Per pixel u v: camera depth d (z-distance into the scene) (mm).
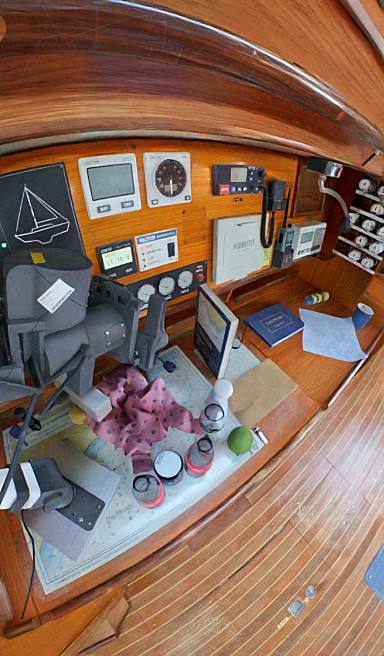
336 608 621
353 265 865
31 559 295
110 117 122
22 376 150
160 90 119
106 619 465
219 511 389
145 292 529
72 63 78
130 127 136
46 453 448
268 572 787
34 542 320
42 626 249
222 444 517
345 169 710
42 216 314
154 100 124
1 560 277
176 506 412
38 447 468
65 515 354
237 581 763
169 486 442
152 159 361
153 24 51
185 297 623
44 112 96
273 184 549
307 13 81
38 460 317
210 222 535
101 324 226
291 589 719
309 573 765
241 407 588
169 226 476
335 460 1196
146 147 351
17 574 267
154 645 541
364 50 113
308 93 110
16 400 532
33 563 284
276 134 207
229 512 418
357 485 1071
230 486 446
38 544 319
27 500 255
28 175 268
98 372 643
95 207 353
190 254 553
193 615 650
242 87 137
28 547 310
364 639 481
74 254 177
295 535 909
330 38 102
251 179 510
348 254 782
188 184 432
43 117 99
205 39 64
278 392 625
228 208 542
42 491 274
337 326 855
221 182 471
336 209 822
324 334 815
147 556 329
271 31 93
